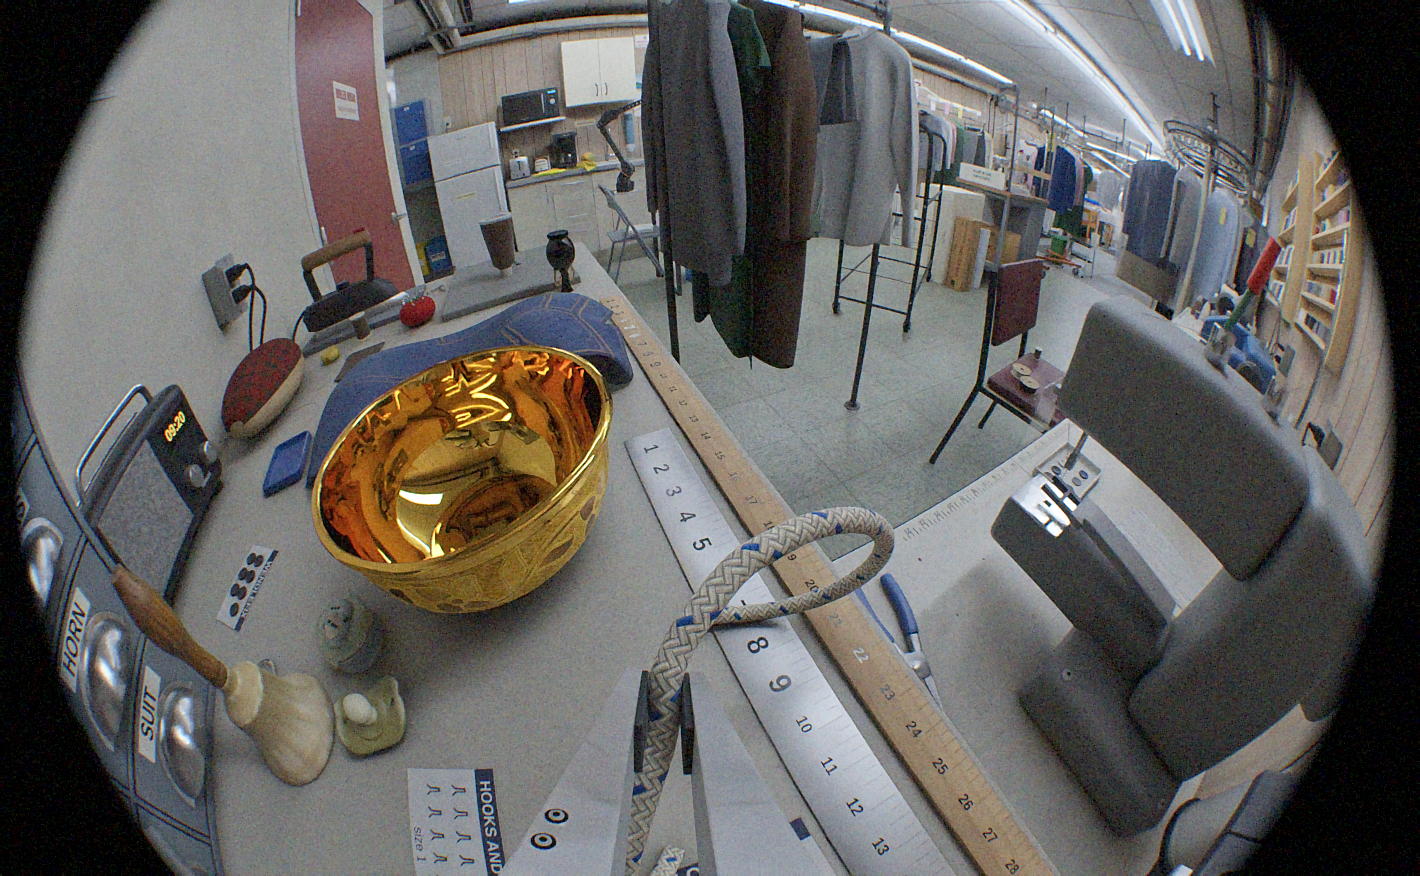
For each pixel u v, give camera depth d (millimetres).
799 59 735
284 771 108
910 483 1517
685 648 106
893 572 398
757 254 1131
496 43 2532
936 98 3848
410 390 276
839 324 2585
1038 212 3008
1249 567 95
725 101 746
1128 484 443
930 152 1806
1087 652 235
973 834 112
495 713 182
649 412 387
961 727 264
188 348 303
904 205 1155
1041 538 299
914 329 2537
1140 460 187
